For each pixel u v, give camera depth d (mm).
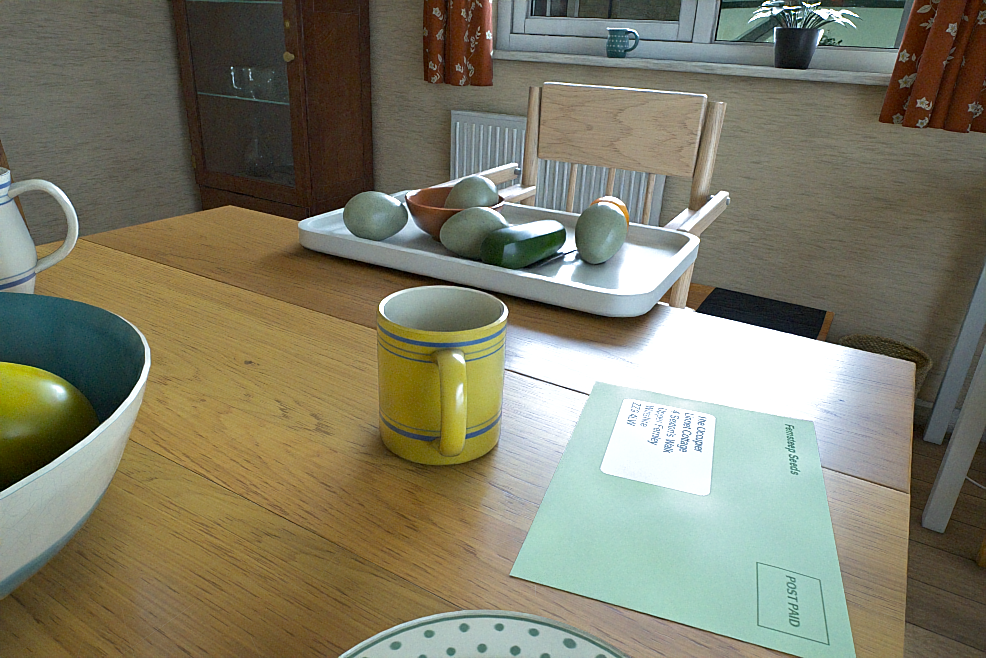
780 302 2044
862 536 384
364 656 277
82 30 2375
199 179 2768
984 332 1861
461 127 2409
